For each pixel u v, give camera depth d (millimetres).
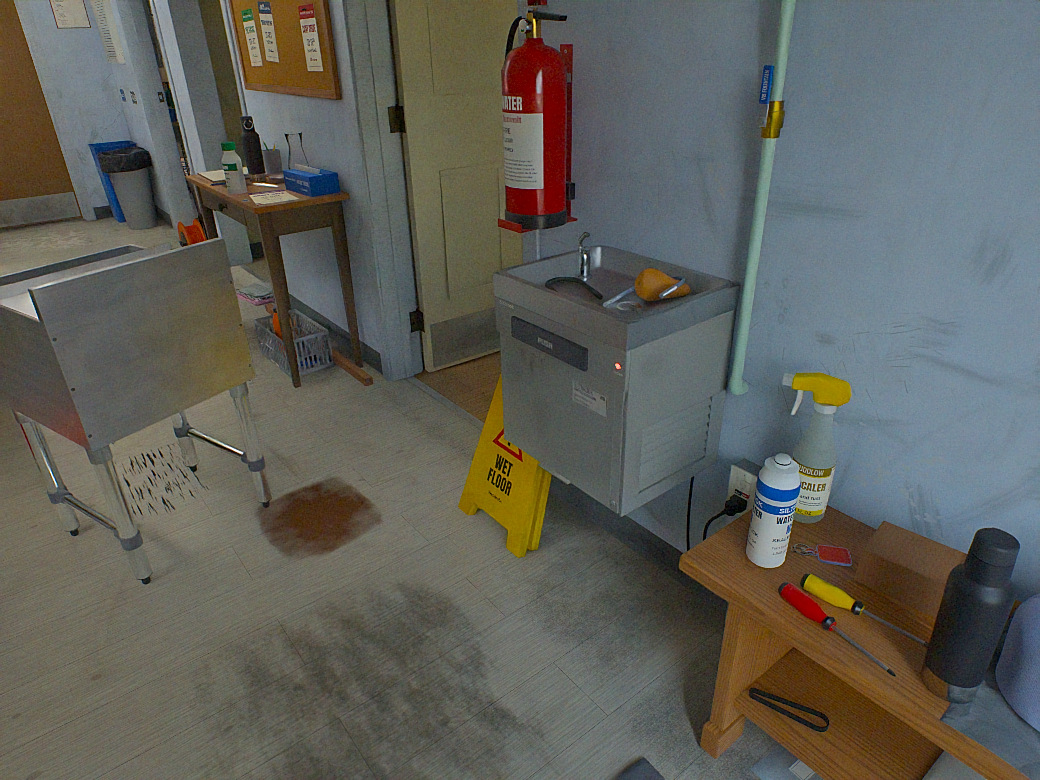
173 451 2437
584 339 1295
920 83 1006
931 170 1030
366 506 2120
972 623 878
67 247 4985
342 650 1621
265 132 3195
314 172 2639
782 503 1117
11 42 5129
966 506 1141
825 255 1203
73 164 5539
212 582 1837
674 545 1767
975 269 1023
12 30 5109
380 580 1828
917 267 1088
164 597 1792
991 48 927
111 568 1897
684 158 1377
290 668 1578
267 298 3795
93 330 1525
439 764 1360
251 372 1907
